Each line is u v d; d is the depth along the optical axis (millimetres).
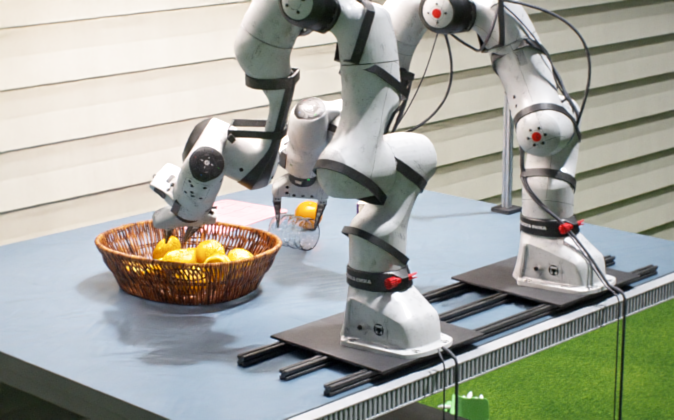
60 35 3813
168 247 3420
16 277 3434
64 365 2871
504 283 3282
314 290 3328
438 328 2887
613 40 5544
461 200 4121
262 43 2907
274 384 2768
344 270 3477
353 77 2809
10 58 3719
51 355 2925
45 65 3793
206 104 4192
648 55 5737
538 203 3238
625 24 5591
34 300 3266
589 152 5562
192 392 2731
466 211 4004
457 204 4078
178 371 2837
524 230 3281
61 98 3847
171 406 2665
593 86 5501
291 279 3409
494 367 2976
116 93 3969
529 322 3107
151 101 4055
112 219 4027
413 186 2871
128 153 4030
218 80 4215
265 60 2924
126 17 3952
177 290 3207
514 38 3187
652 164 5883
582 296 3189
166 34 4056
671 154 5970
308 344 2901
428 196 4168
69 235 3785
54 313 3178
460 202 4100
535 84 3184
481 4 3206
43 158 3838
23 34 3735
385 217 2869
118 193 4029
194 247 3672
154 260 3179
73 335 3040
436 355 2902
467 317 3141
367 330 2884
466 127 5029
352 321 2901
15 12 3703
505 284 3275
